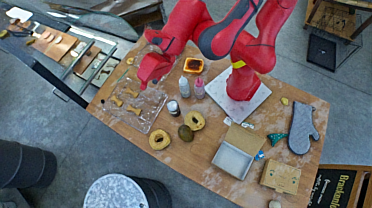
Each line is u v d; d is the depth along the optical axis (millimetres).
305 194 713
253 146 748
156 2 2245
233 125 762
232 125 764
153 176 1704
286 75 2009
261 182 741
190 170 845
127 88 1054
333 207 898
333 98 1795
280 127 876
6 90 2602
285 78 1993
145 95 1063
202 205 1532
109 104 1070
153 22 2718
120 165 1789
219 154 860
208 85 1021
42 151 1734
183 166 858
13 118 2286
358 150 1507
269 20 579
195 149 888
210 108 974
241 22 441
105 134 1967
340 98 1781
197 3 449
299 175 698
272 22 578
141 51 1230
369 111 1661
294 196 719
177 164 865
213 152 869
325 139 1615
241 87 858
